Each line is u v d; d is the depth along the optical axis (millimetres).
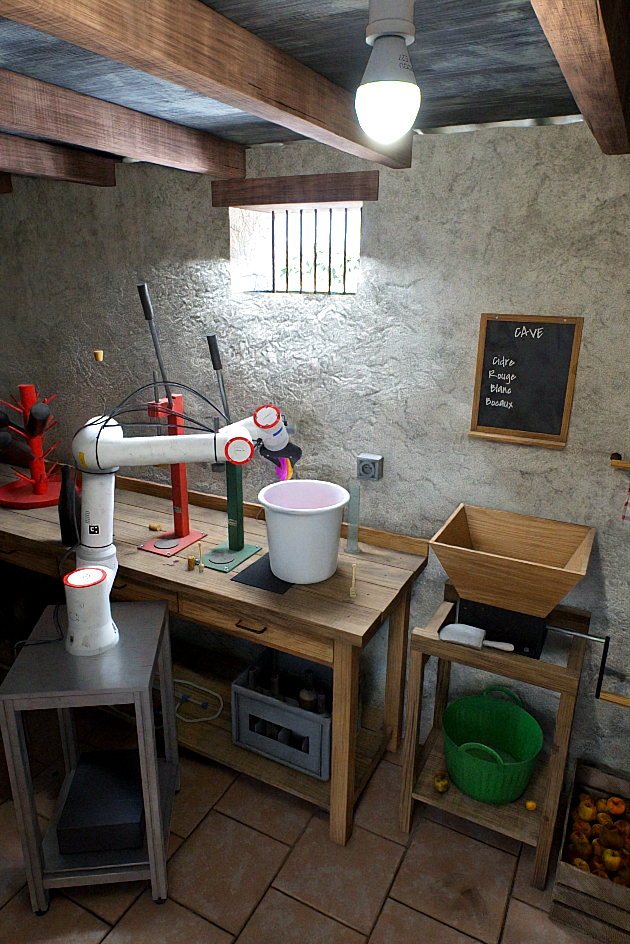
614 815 2098
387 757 2456
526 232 1844
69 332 2818
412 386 2137
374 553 2266
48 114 1486
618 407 1855
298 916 1849
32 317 2910
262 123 1868
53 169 2222
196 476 2701
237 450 1676
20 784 1688
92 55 1286
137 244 2517
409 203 1978
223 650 2920
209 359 2508
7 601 3283
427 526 2255
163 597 2154
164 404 2140
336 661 1874
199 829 2130
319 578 2027
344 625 1804
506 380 1969
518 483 2058
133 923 1822
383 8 549
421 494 2226
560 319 1844
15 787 1690
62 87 1519
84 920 1829
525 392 1952
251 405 2463
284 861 2026
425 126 1881
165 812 2029
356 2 1016
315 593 1983
